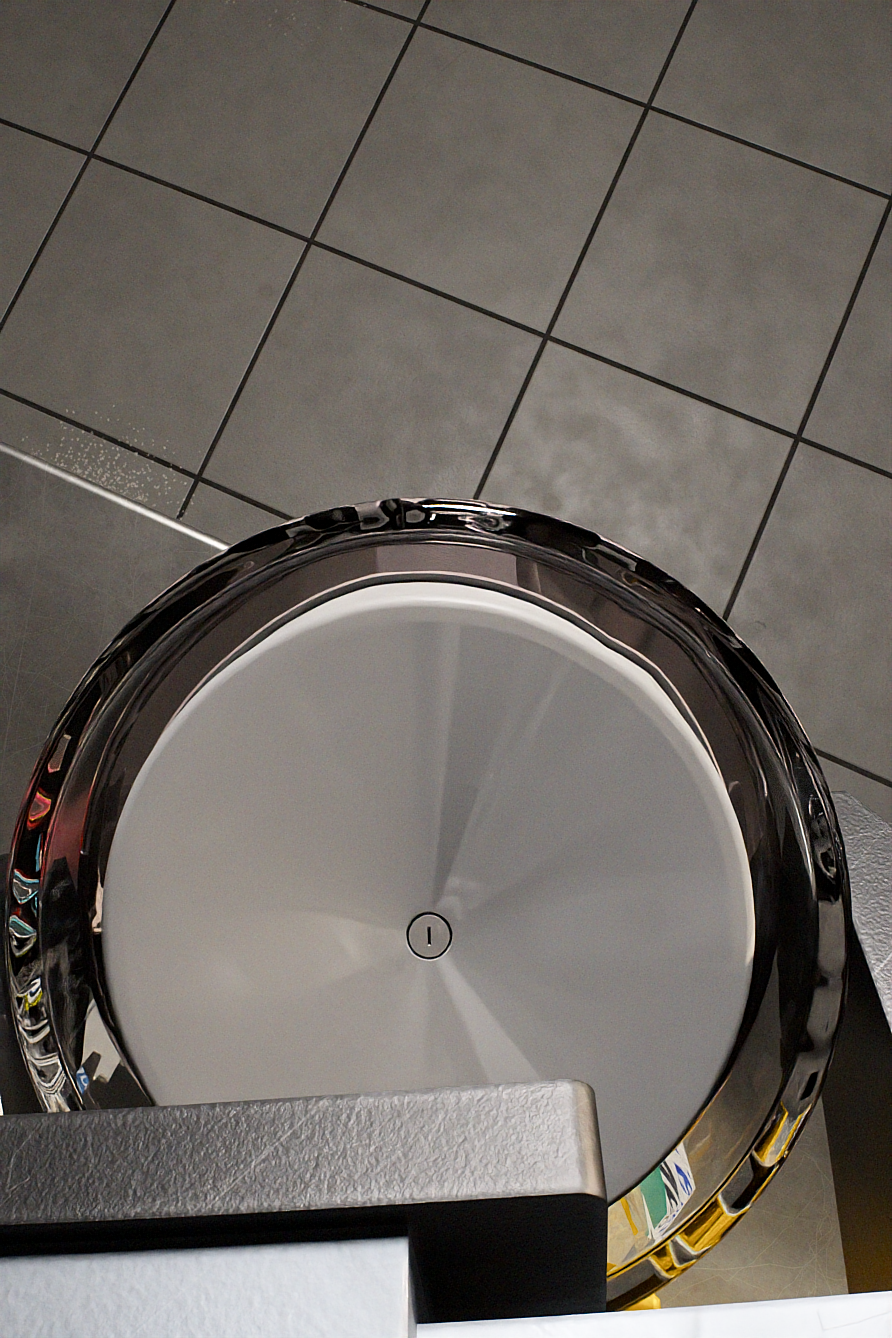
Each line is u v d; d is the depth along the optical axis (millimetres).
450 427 1302
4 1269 69
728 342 1295
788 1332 68
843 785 1202
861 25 1352
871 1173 110
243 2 1418
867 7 1356
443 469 1294
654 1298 210
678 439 1280
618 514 1270
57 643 344
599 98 1359
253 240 1359
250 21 1412
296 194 1366
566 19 1381
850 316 1290
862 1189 113
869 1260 112
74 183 1390
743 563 1250
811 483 1260
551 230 1334
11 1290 69
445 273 1334
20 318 1364
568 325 1312
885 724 1210
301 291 1344
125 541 348
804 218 1314
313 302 1340
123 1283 68
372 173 1363
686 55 1361
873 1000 106
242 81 1398
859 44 1348
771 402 1279
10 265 1377
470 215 1345
